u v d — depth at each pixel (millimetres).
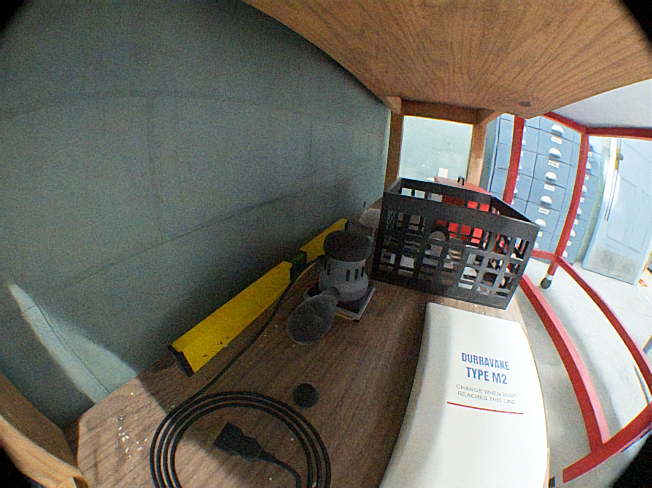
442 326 313
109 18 87
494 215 330
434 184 639
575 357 231
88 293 170
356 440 179
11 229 70
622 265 682
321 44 255
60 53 60
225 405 203
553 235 978
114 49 118
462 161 1471
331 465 151
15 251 76
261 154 407
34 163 86
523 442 109
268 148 420
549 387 333
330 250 351
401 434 168
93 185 161
